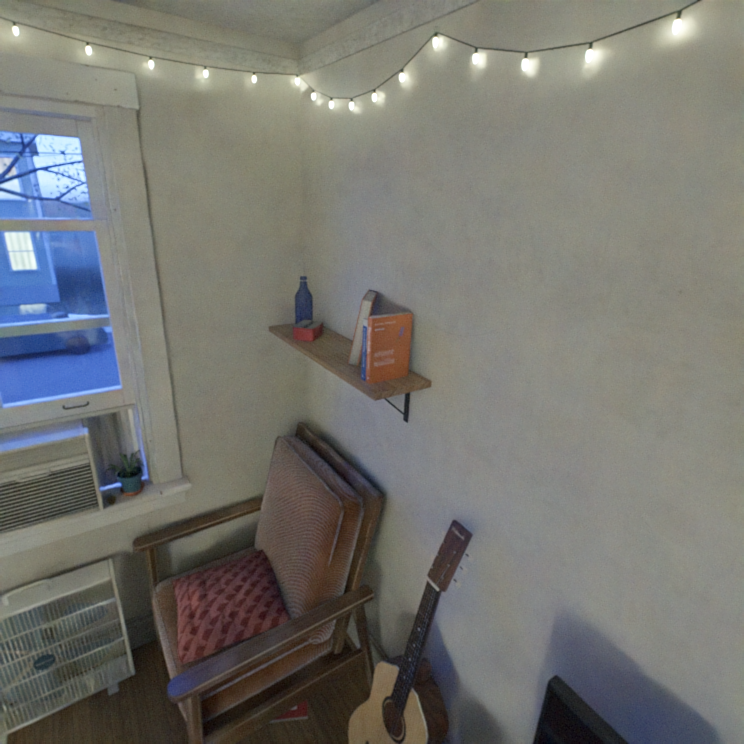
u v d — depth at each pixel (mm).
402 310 1317
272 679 1473
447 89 1038
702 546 747
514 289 975
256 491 2021
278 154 1624
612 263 793
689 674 799
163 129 1409
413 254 1234
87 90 1264
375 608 1778
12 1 1131
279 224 1705
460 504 1243
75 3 1212
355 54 1302
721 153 640
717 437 703
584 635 972
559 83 818
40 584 1528
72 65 1231
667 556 797
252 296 1733
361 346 1312
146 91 1356
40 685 1630
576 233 838
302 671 1563
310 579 1517
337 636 1581
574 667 1009
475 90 974
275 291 1779
